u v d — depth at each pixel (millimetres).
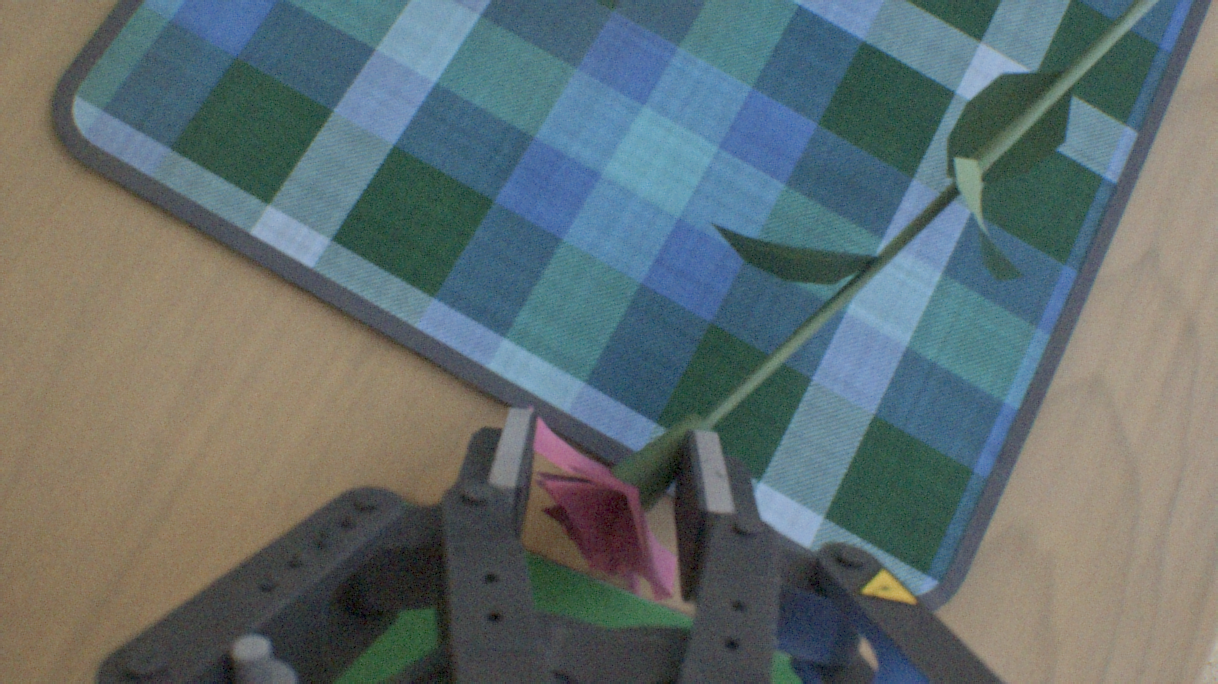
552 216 245
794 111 258
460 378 238
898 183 257
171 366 232
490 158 247
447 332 236
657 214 248
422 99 248
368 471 232
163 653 114
